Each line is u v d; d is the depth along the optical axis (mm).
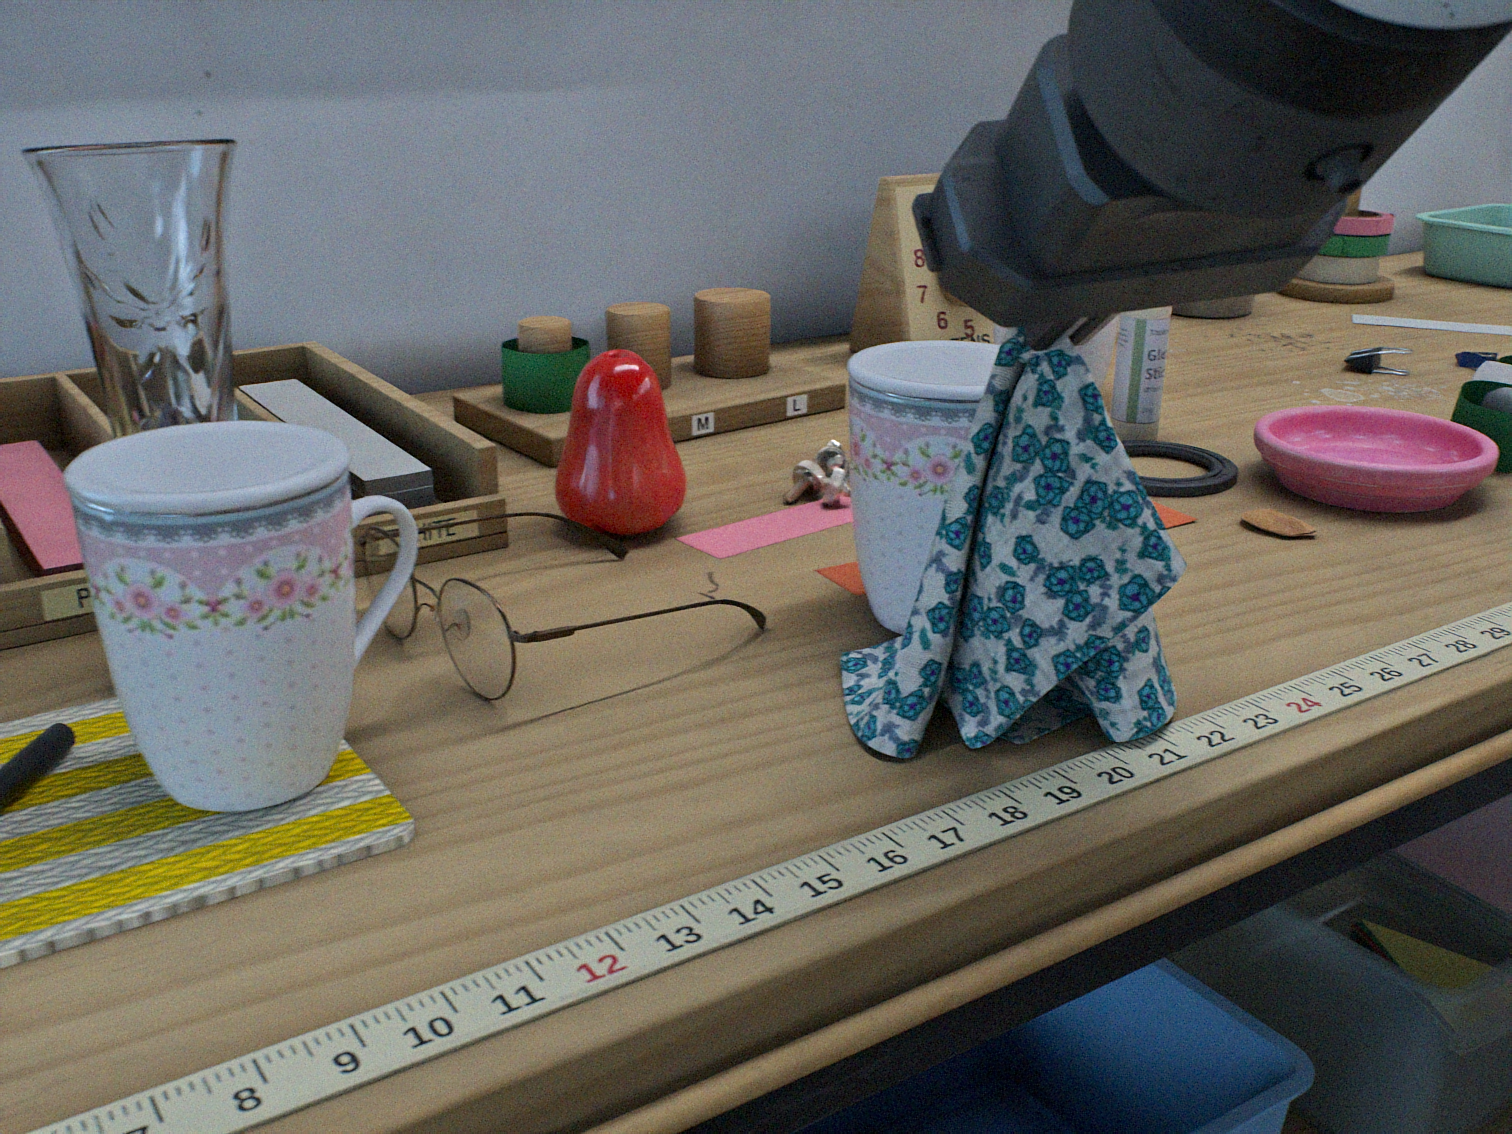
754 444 906
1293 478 812
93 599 472
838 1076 489
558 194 1036
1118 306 441
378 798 506
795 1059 420
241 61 897
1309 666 619
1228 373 1080
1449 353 1144
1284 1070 1023
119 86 865
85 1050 393
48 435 855
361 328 988
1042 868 481
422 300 1006
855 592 689
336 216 957
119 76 864
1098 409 504
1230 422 960
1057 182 393
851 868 473
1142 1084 1138
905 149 1187
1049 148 395
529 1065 389
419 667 611
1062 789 520
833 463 817
